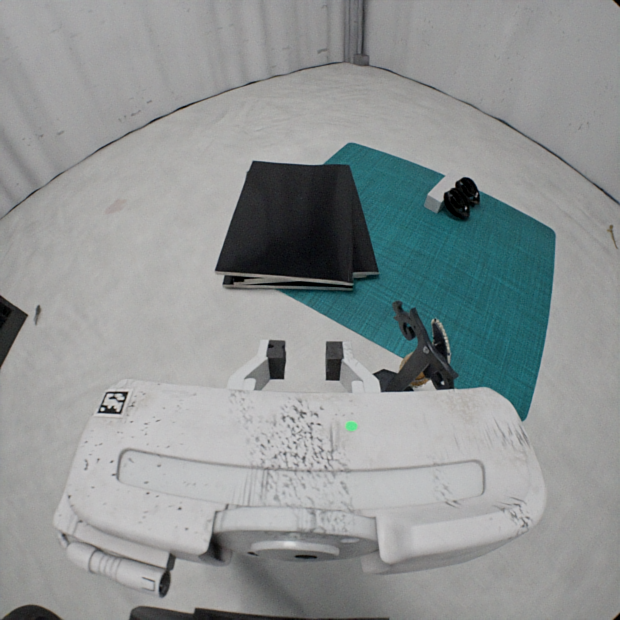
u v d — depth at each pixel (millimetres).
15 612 127
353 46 717
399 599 173
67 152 533
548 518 188
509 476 84
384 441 106
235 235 335
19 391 283
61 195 502
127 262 375
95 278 366
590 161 423
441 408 117
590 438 218
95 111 520
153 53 496
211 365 295
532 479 78
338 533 70
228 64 630
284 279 312
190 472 96
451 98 620
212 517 80
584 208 397
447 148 478
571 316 293
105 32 390
